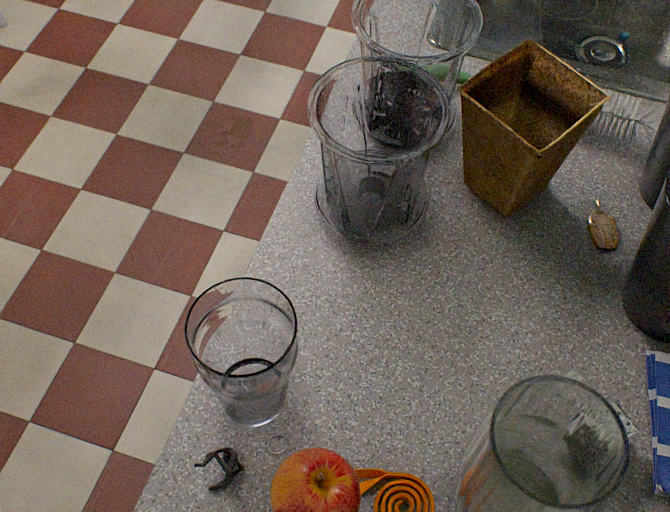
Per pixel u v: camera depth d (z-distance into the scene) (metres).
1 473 1.633
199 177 2.064
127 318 1.835
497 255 0.863
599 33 1.309
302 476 0.649
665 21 1.328
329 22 2.398
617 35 1.307
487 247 0.869
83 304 1.853
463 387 0.778
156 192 2.035
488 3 1.323
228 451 0.720
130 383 1.747
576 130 0.780
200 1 2.439
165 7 2.421
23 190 2.031
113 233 1.963
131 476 1.635
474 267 0.854
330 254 0.860
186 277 1.898
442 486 0.724
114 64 2.284
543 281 0.846
